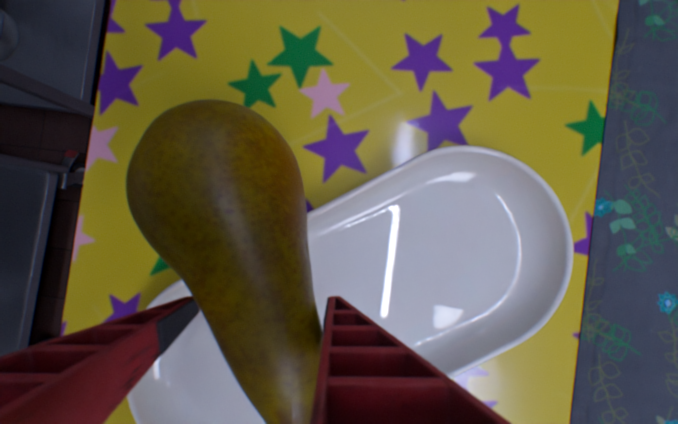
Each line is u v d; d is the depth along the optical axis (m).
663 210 0.195
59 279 1.115
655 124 0.196
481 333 0.187
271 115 0.205
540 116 0.199
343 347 0.072
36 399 0.056
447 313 0.193
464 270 0.193
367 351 0.071
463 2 0.203
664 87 0.196
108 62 0.210
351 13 0.205
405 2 0.204
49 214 0.949
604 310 0.194
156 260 0.205
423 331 0.193
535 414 0.195
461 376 0.197
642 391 0.192
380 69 0.203
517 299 0.189
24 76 0.755
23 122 1.134
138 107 0.208
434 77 0.202
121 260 0.206
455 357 0.182
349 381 0.059
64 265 1.115
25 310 0.922
